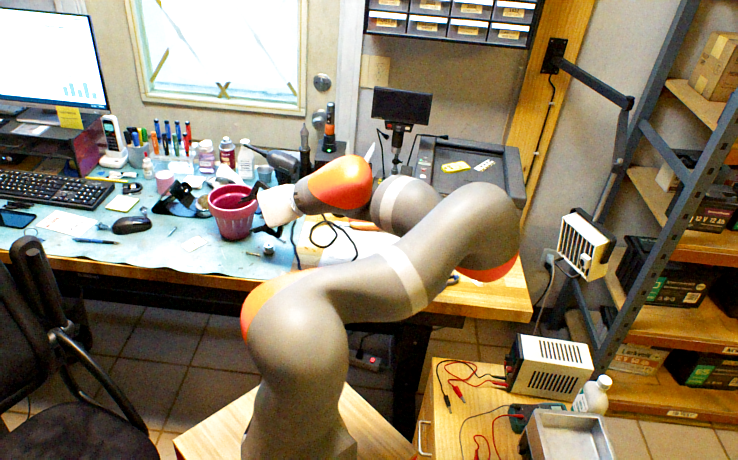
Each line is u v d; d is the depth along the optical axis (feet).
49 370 4.585
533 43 5.653
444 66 5.948
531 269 7.567
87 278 4.993
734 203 5.101
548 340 4.623
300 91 6.351
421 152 5.516
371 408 4.123
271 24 5.955
